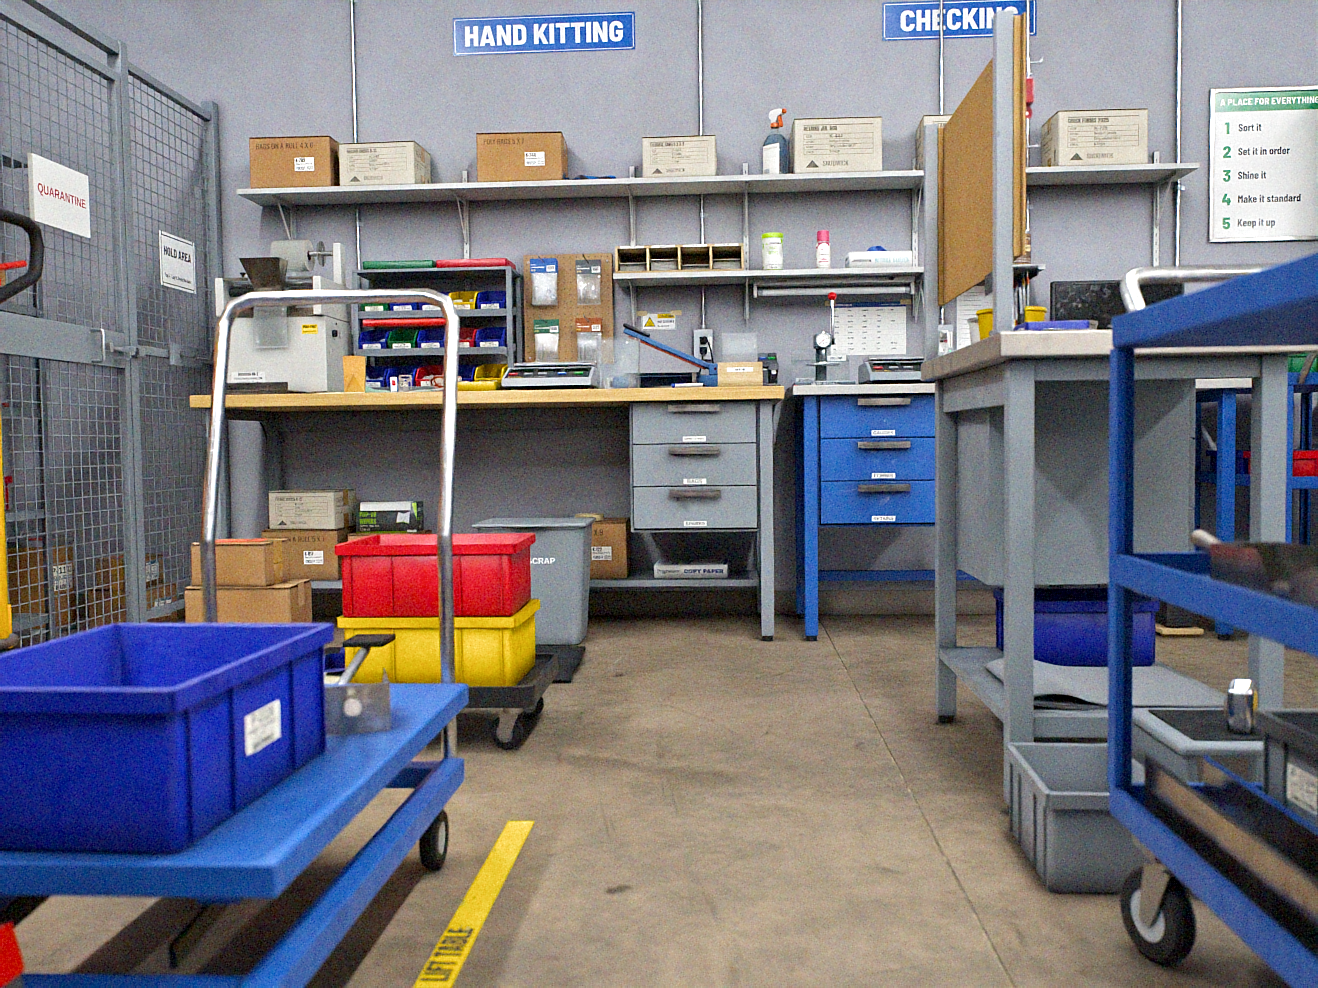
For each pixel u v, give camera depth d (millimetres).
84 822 1160
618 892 1811
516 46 4625
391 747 1558
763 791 2323
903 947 1601
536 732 2823
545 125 4635
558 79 4623
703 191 4543
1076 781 2042
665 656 3803
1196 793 1364
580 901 1777
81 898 1816
